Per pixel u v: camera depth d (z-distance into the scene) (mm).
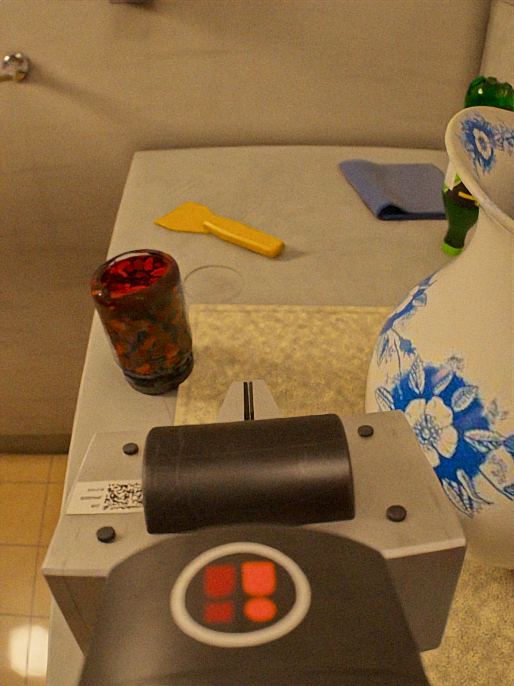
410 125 882
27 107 781
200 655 69
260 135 876
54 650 293
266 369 484
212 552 90
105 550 140
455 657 294
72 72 753
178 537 96
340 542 96
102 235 979
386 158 851
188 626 74
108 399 456
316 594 81
